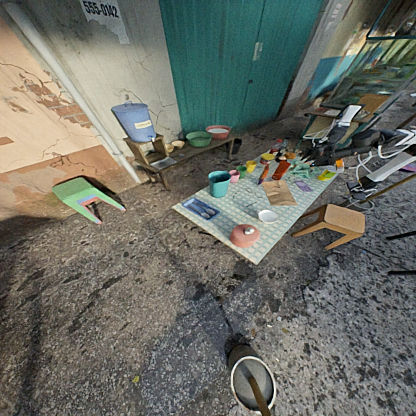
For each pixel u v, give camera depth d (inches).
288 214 32.25
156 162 63.61
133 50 43.06
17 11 27.49
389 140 21.01
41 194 52.86
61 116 42.68
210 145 74.71
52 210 59.30
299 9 73.89
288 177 41.15
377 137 20.93
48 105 39.62
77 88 40.95
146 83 50.73
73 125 45.77
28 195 50.50
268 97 107.89
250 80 83.84
